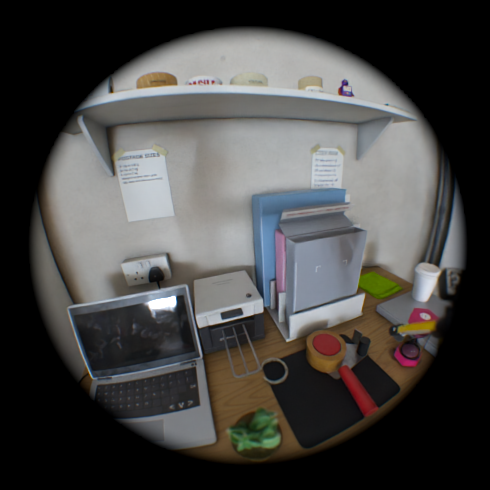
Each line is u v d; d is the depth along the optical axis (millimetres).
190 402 402
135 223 595
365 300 712
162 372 478
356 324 605
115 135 497
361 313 631
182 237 653
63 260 559
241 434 262
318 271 530
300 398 405
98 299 636
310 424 348
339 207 579
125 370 463
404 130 765
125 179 544
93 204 539
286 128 628
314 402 392
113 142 502
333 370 452
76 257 570
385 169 802
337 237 509
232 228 693
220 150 595
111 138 496
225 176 627
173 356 497
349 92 540
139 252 628
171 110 446
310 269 519
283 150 651
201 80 405
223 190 640
